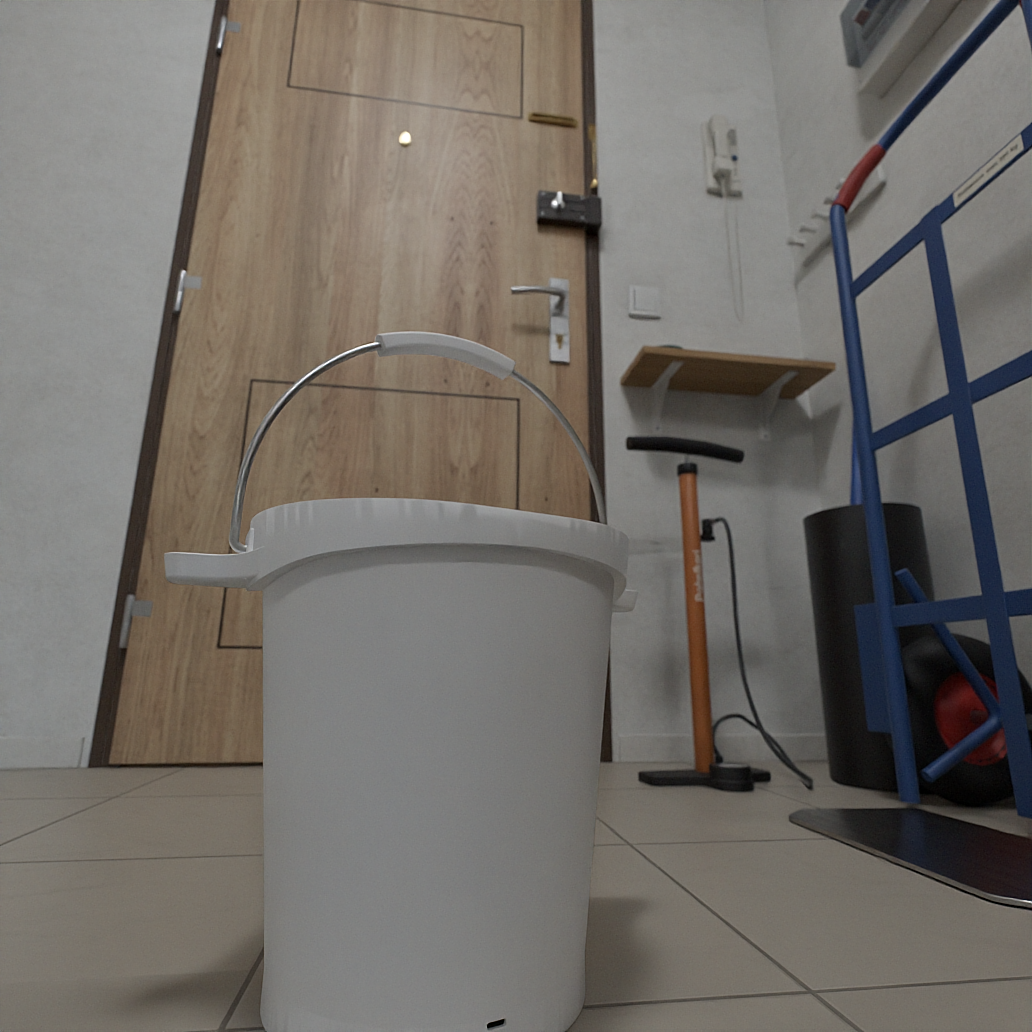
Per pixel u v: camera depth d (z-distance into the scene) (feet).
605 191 5.500
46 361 4.426
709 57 6.066
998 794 2.972
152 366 4.530
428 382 4.750
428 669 1.029
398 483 4.528
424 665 1.029
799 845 2.274
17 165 4.743
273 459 4.434
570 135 5.508
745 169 5.798
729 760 4.438
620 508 4.809
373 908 0.981
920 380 4.097
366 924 0.980
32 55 4.983
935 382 3.975
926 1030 1.093
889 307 4.406
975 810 2.912
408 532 1.035
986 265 3.646
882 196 4.527
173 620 4.085
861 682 3.517
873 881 1.884
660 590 4.699
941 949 1.419
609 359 5.105
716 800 3.069
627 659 4.537
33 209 4.679
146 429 4.403
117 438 4.372
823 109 5.277
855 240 4.797
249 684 4.062
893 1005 1.175
